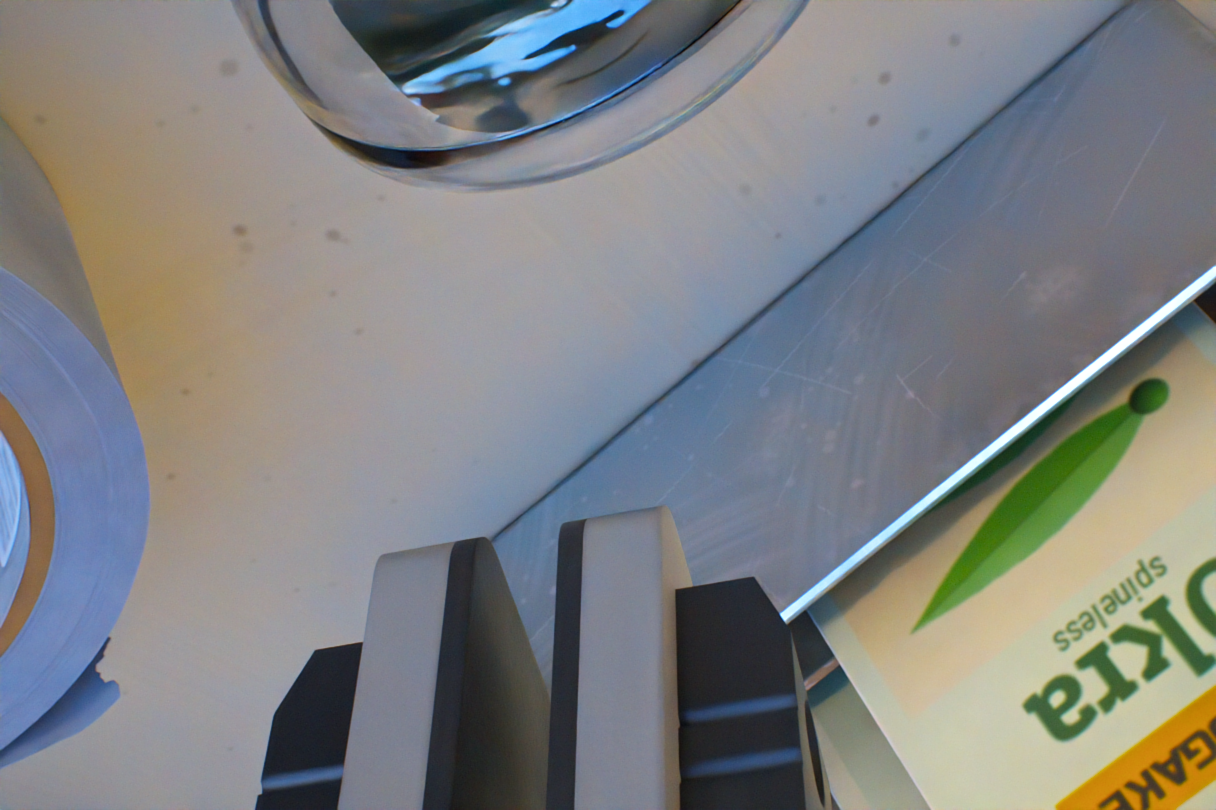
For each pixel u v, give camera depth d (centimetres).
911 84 32.8
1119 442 31.4
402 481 34.2
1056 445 32.0
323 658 12.6
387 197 30.1
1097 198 31.8
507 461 34.8
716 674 11.7
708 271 33.8
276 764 12.0
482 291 32.1
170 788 37.0
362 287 31.1
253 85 28.0
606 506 34.6
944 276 32.8
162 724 35.8
